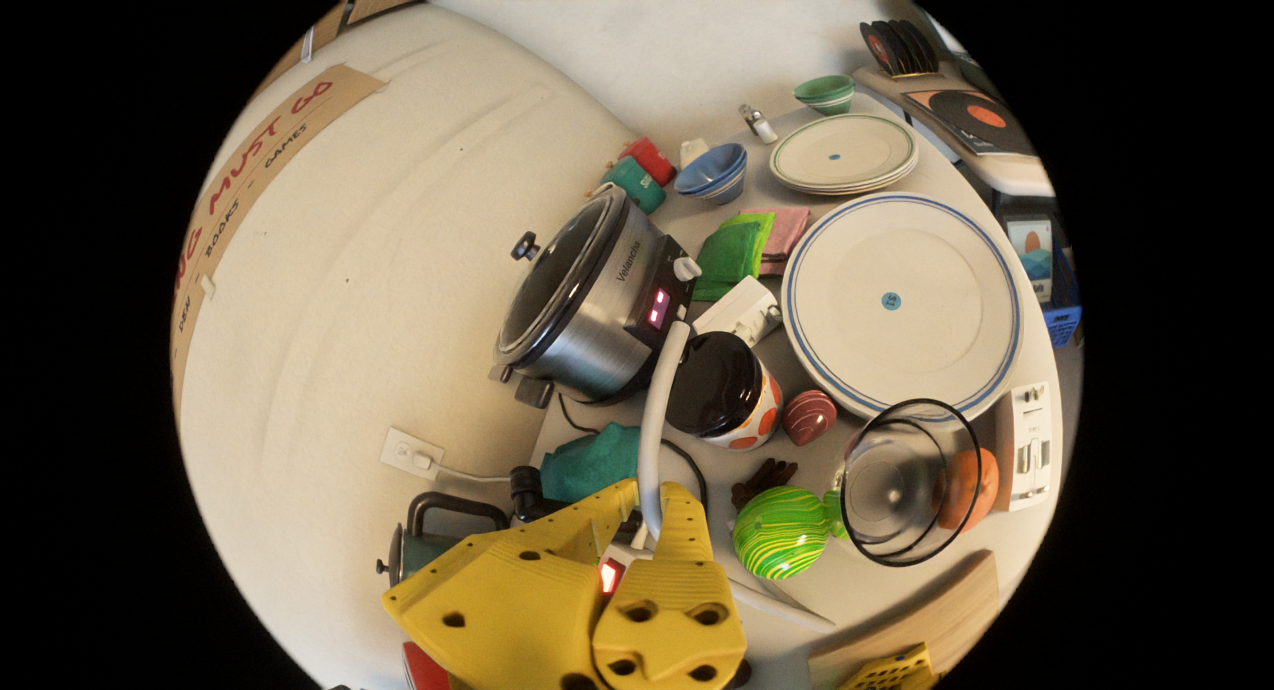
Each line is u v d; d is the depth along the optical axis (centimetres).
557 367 30.3
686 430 19.7
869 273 19.7
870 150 22.7
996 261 7.4
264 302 18.5
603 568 22.3
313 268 26.8
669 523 7.0
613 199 32.0
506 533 6.1
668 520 7.1
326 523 22.7
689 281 35.9
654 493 9.7
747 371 18.3
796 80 50.1
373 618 20.5
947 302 12.6
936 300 13.5
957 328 11.4
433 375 44.0
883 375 15.7
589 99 77.3
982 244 8.8
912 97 16.0
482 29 42.8
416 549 22.4
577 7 40.3
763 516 14.6
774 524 13.7
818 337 21.0
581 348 29.4
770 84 56.0
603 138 80.1
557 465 30.4
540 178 62.6
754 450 23.1
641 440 9.9
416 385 41.5
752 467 22.4
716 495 23.4
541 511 19.5
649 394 10.3
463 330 48.8
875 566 10.3
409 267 41.4
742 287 26.9
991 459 5.2
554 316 26.3
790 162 33.7
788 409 19.5
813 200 30.1
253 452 13.5
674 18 42.0
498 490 49.4
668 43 52.4
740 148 37.4
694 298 38.2
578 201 70.8
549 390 31.4
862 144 24.0
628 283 30.4
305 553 15.9
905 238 17.1
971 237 10.0
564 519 7.3
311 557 16.7
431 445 41.4
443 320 46.1
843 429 18.0
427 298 44.0
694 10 37.1
